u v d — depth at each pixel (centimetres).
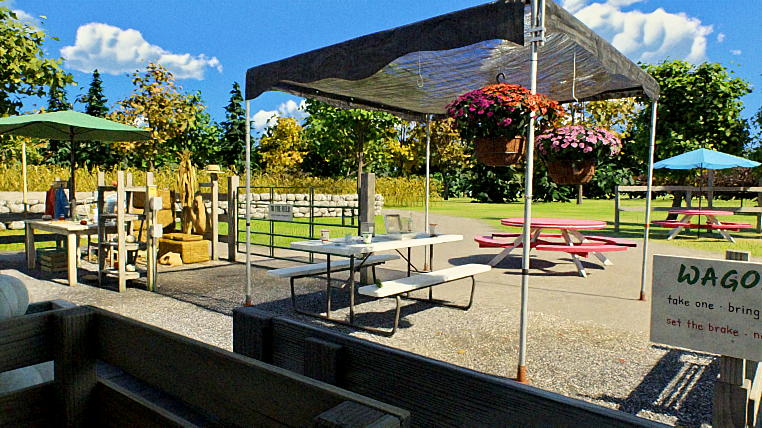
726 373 153.6
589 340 402.9
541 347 383.5
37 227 692.8
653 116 540.2
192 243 796.3
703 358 361.6
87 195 889.0
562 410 48.8
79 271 705.8
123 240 570.4
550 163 354.9
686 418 264.8
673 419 263.1
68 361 51.5
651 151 542.7
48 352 52.8
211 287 606.4
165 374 45.2
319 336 72.6
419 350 373.8
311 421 33.7
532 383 311.4
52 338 53.0
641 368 339.8
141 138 763.4
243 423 38.3
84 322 52.6
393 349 64.6
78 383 52.3
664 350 378.8
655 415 267.2
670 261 161.5
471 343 391.6
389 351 63.9
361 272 634.6
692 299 157.8
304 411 34.1
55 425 53.4
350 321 432.9
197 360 41.9
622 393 297.3
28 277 661.5
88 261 809.0
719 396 155.1
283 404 35.4
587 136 339.4
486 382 54.4
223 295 560.2
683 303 159.5
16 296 106.4
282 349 78.6
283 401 35.4
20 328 50.6
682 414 269.2
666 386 308.3
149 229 573.7
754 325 147.5
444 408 58.2
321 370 69.8
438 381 58.7
